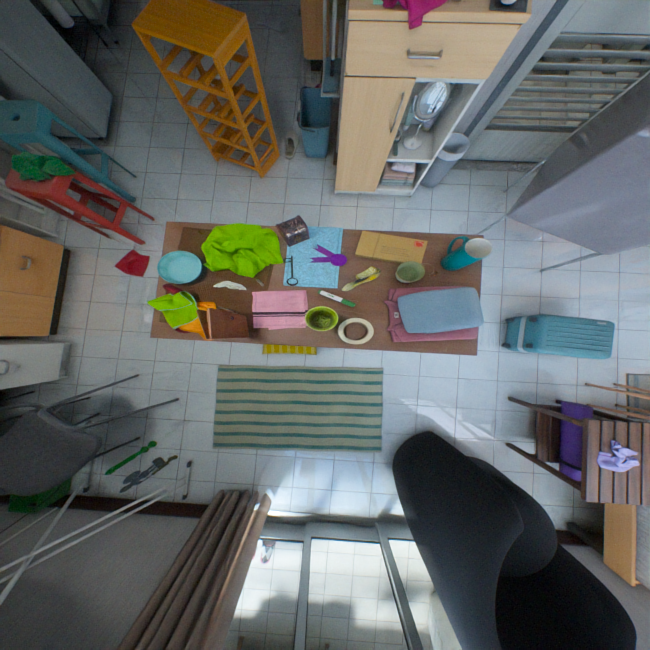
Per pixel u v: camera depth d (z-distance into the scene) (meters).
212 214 1.324
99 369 1.281
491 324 1.254
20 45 0.942
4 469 0.782
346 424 1.232
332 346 0.532
